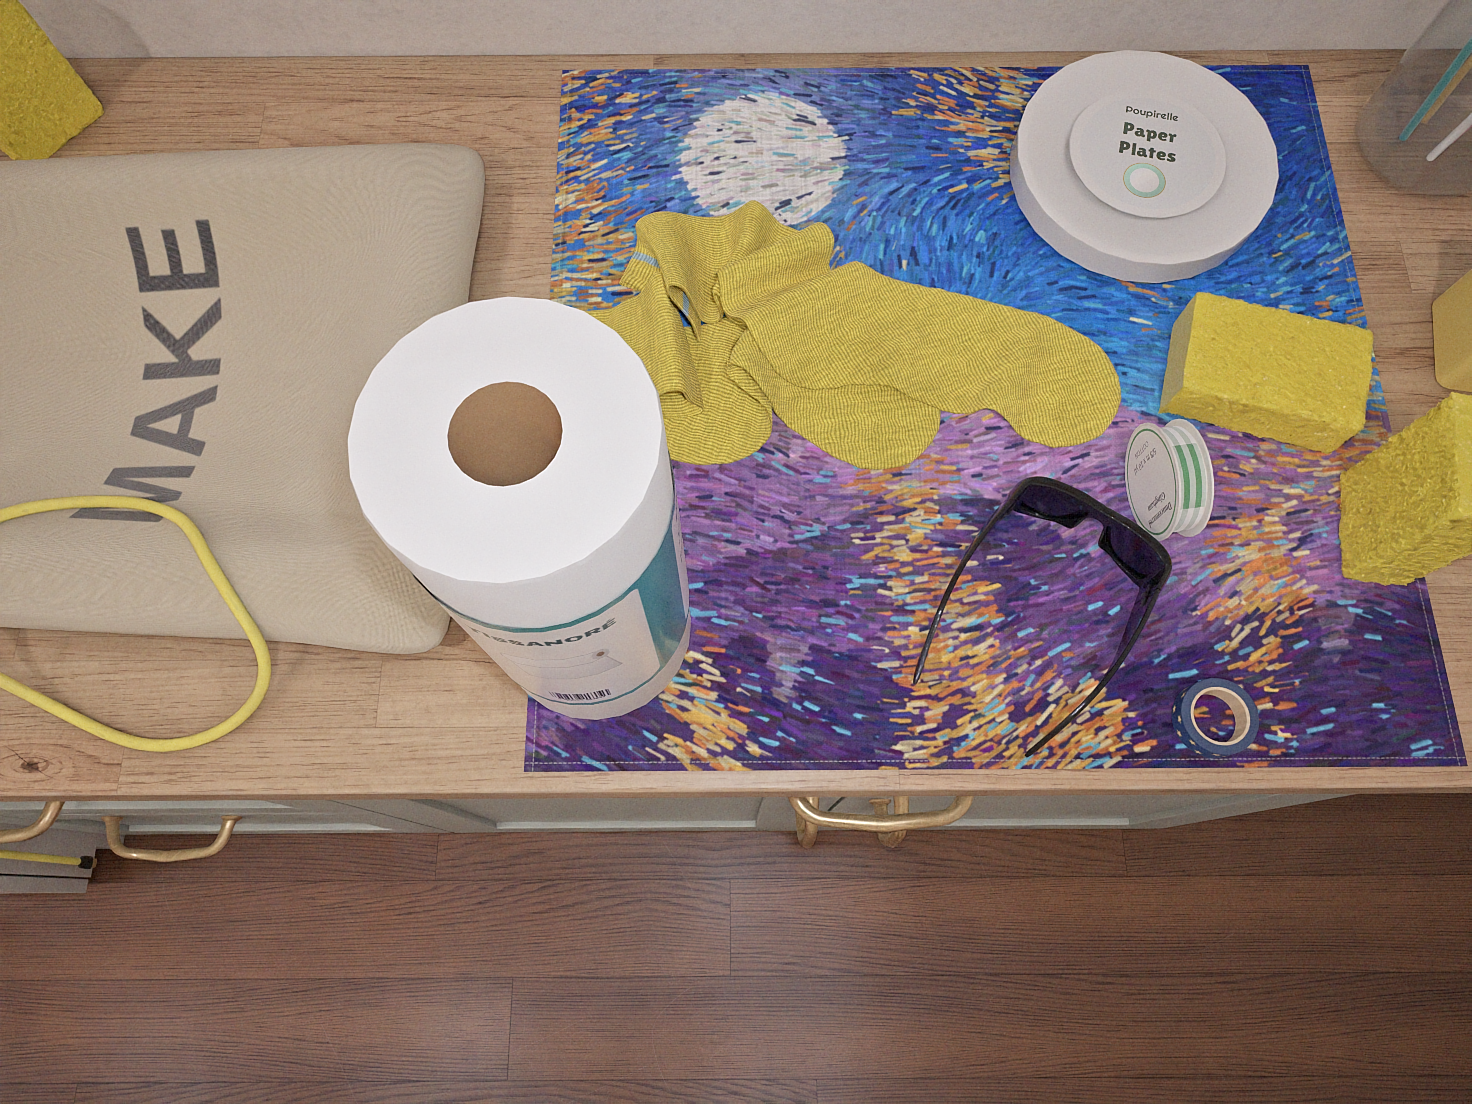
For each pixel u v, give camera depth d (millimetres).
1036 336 702
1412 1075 1392
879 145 762
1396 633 645
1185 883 1471
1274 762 620
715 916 1459
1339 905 1461
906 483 678
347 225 689
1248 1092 1387
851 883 1472
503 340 394
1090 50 794
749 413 690
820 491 676
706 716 630
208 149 764
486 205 748
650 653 533
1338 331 664
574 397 387
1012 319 711
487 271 730
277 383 682
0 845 1236
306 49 789
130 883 1475
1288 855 1482
